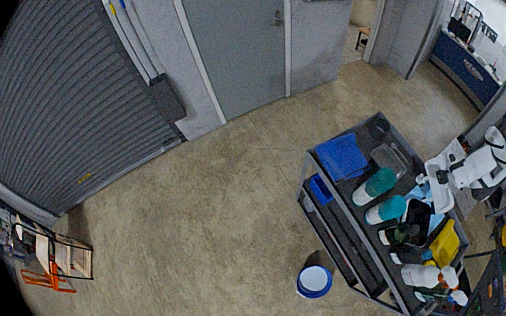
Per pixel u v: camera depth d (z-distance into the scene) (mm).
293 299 1066
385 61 2468
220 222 1440
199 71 1337
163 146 1801
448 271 229
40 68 394
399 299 365
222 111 1850
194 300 1063
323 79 2165
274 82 1874
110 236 1325
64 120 833
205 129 1890
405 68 2171
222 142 1864
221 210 1496
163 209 1510
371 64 2478
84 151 1180
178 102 1336
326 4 1275
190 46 1125
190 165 1747
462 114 1868
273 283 1152
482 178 284
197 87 1439
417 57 1853
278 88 1976
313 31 1496
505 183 834
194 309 1014
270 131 1892
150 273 1165
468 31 1360
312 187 1004
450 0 1265
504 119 724
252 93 1855
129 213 1482
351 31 3172
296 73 1875
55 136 822
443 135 1700
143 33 839
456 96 2095
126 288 1032
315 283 1018
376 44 2164
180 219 1459
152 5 725
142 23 781
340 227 899
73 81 719
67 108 801
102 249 1227
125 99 1159
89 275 970
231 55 1382
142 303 973
